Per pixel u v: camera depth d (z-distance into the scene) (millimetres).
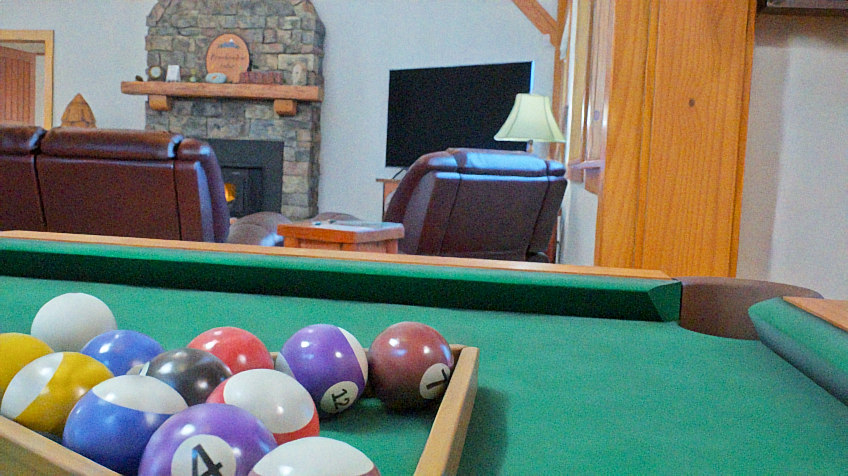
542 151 7708
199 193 3656
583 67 5075
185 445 300
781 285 888
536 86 7668
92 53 8246
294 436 359
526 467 426
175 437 304
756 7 1791
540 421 506
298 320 793
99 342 435
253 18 7593
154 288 940
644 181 1750
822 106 1811
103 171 3623
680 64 1713
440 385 497
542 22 7581
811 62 1807
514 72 6754
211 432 305
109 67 8233
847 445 482
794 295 861
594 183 3008
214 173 3772
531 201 4610
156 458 302
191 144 3613
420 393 492
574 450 455
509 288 874
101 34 8217
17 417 366
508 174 4437
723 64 1701
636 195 1776
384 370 492
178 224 3717
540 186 4596
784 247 1847
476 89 7026
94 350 431
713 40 1700
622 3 1749
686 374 645
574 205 4526
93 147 3604
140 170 3609
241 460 302
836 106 1807
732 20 1692
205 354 412
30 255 948
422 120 7453
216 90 7474
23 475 336
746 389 605
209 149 3662
